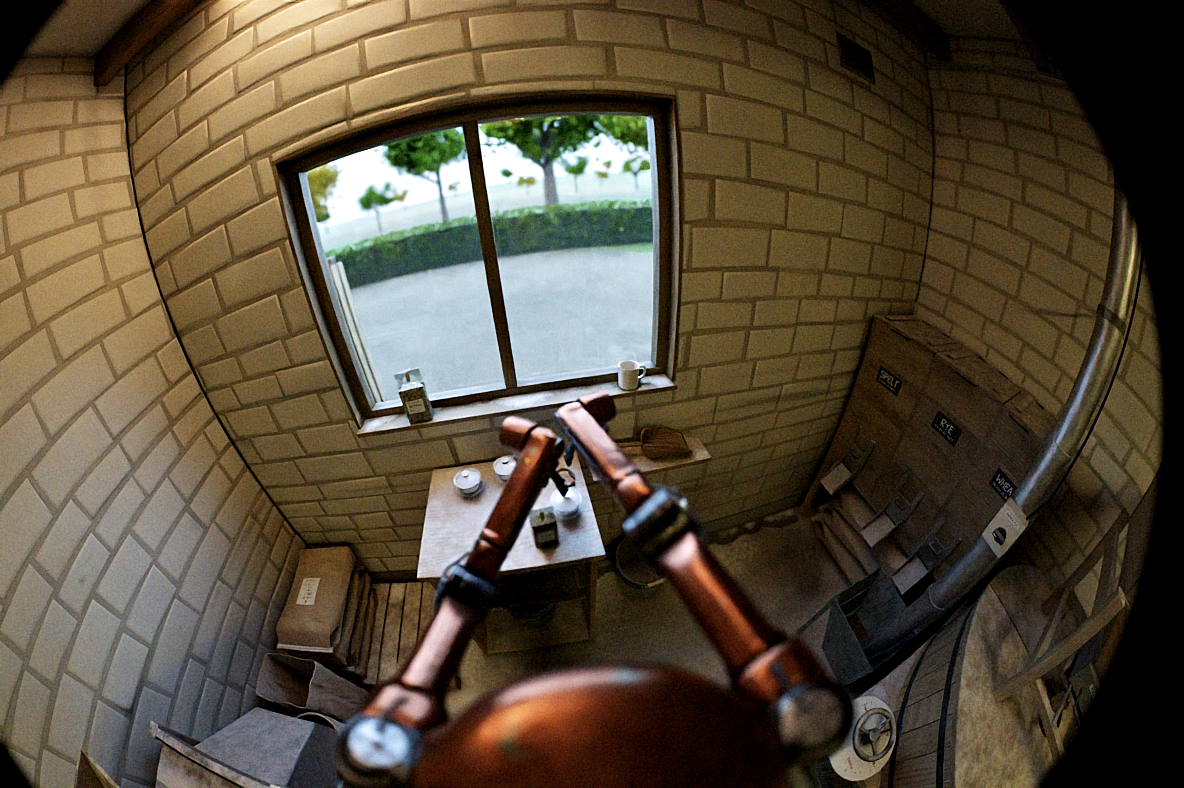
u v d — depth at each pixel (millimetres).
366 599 1509
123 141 383
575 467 1275
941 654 422
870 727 383
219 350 960
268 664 968
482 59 617
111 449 554
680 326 1124
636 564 1799
